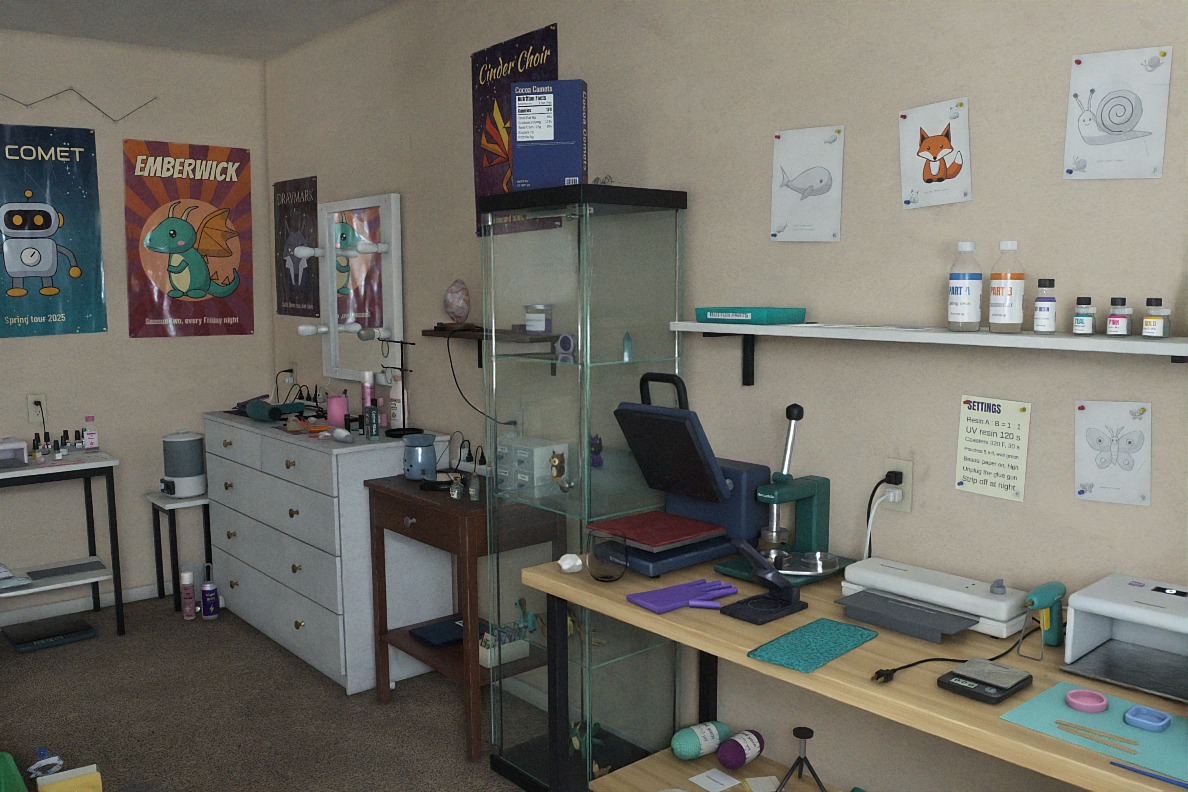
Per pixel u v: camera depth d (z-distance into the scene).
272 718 3.166
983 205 1.967
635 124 2.706
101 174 4.116
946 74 2.002
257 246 4.593
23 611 4.041
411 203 3.626
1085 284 1.826
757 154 2.394
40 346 4.018
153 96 4.226
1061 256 1.856
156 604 4.301
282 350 4.606
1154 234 1.724
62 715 3.161
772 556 2.154
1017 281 1.796
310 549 3.438
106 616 4.136
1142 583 1.615
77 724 3.098
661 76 2.616
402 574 3.454
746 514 2.256
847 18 2.169
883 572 1.924
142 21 3.795
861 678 1.581
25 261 3.951
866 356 2.207
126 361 4.250
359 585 3.346
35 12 3.611
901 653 1.686
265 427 3.723
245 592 3.957
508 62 3.113
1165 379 1.730
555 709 2.226
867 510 2.110
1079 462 1.859
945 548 2.093
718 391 2.554
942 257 2.046
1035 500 1.933
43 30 3.874
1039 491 1.926
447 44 3.370
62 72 3.978
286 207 4.447
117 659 3.655
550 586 2.136
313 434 3.544
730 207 2.473
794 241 2.332
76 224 4.067
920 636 1.752
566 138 2.550
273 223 4.576
